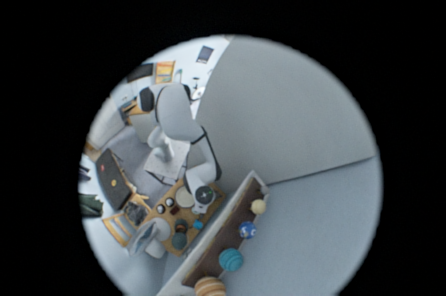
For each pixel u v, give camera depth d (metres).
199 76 1.097
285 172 0.348
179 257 0.545
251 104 0.209
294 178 0.355
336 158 0.143
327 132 0.121
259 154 0.367
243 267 0.210
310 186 0.248
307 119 0.143
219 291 0.105
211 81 0.172
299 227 0.190
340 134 0.088
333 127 0.095
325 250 0.083
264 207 0.253
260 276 0.150
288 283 0.087
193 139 0.232
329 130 0.112
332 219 0.114
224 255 0.173
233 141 0.392
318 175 0.238
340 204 0.110
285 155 0.291
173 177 0.670
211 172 0.334
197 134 0.226
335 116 0.067
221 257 0.172
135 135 0.917
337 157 0.137
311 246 0.121
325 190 0.181
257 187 0.352
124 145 0.767
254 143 0.338
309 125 0.152
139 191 0.973
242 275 0.183
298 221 0.207
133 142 0.904
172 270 0.417
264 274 0.149
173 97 0.111
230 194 0.885
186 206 0.639
